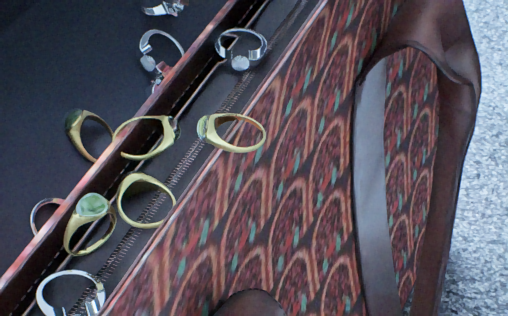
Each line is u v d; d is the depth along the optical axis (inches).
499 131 34.50
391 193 27.23
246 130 16.47
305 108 20.15
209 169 15.26
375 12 22.63
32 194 16.01
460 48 22.93
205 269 17.14
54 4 18.07
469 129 23.36
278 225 20.96
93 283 13.90
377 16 22.89
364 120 24.12
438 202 25.05
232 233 18.11
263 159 18.47
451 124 23.60
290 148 20.08
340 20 20.14
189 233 15.54
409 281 29.41
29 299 14.21
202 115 16.56
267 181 19.27
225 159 15.92
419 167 28.53
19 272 13.70
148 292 14.59
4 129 16.26
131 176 15.02
